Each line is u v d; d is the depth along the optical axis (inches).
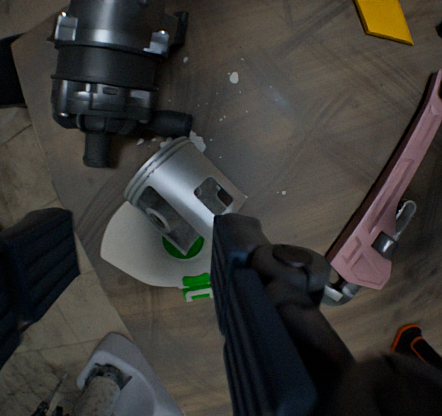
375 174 8.75
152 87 6.56
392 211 8.17
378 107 8.14
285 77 8.11
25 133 41.80
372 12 6.95
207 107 8.50
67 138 8.93
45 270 2.26
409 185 8.76
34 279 2.06
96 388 38.00
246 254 1.97
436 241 9.24
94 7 4.67
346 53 7.73
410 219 8.24
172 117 7.30
